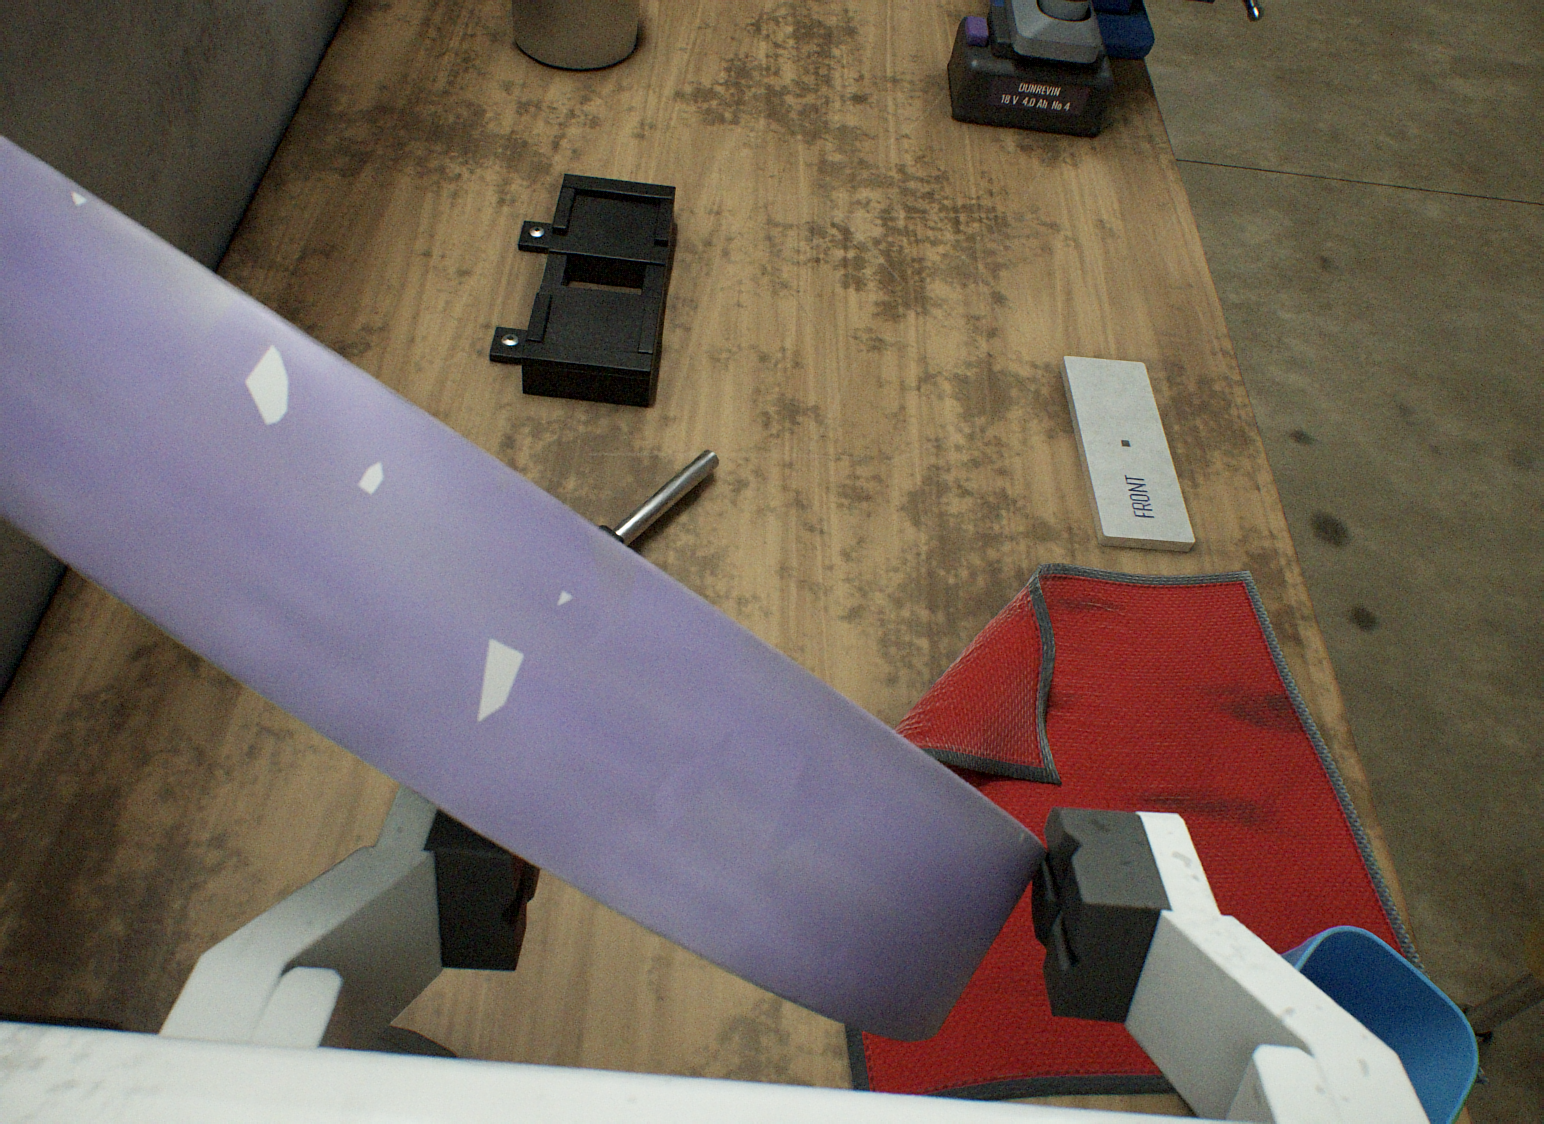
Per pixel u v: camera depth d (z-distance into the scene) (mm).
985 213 850
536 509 98
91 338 99
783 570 633
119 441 97
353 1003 126
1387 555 1926
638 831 101
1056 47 861
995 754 562
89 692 547
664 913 102
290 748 540
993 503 678
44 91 534
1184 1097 132
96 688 548
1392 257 2442
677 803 102
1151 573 659
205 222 720
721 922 105
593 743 99
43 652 557
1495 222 2564
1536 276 2455
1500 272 2450
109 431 97
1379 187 2600
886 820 111
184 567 95
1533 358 2285
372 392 98
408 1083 97
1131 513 674
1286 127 2714
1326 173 2612
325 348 99
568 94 886
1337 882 553
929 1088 477
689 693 101
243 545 96
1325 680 626
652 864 102
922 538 657
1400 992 429
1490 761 1700
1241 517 692
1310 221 2491
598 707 99
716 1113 97
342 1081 97
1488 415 2168
